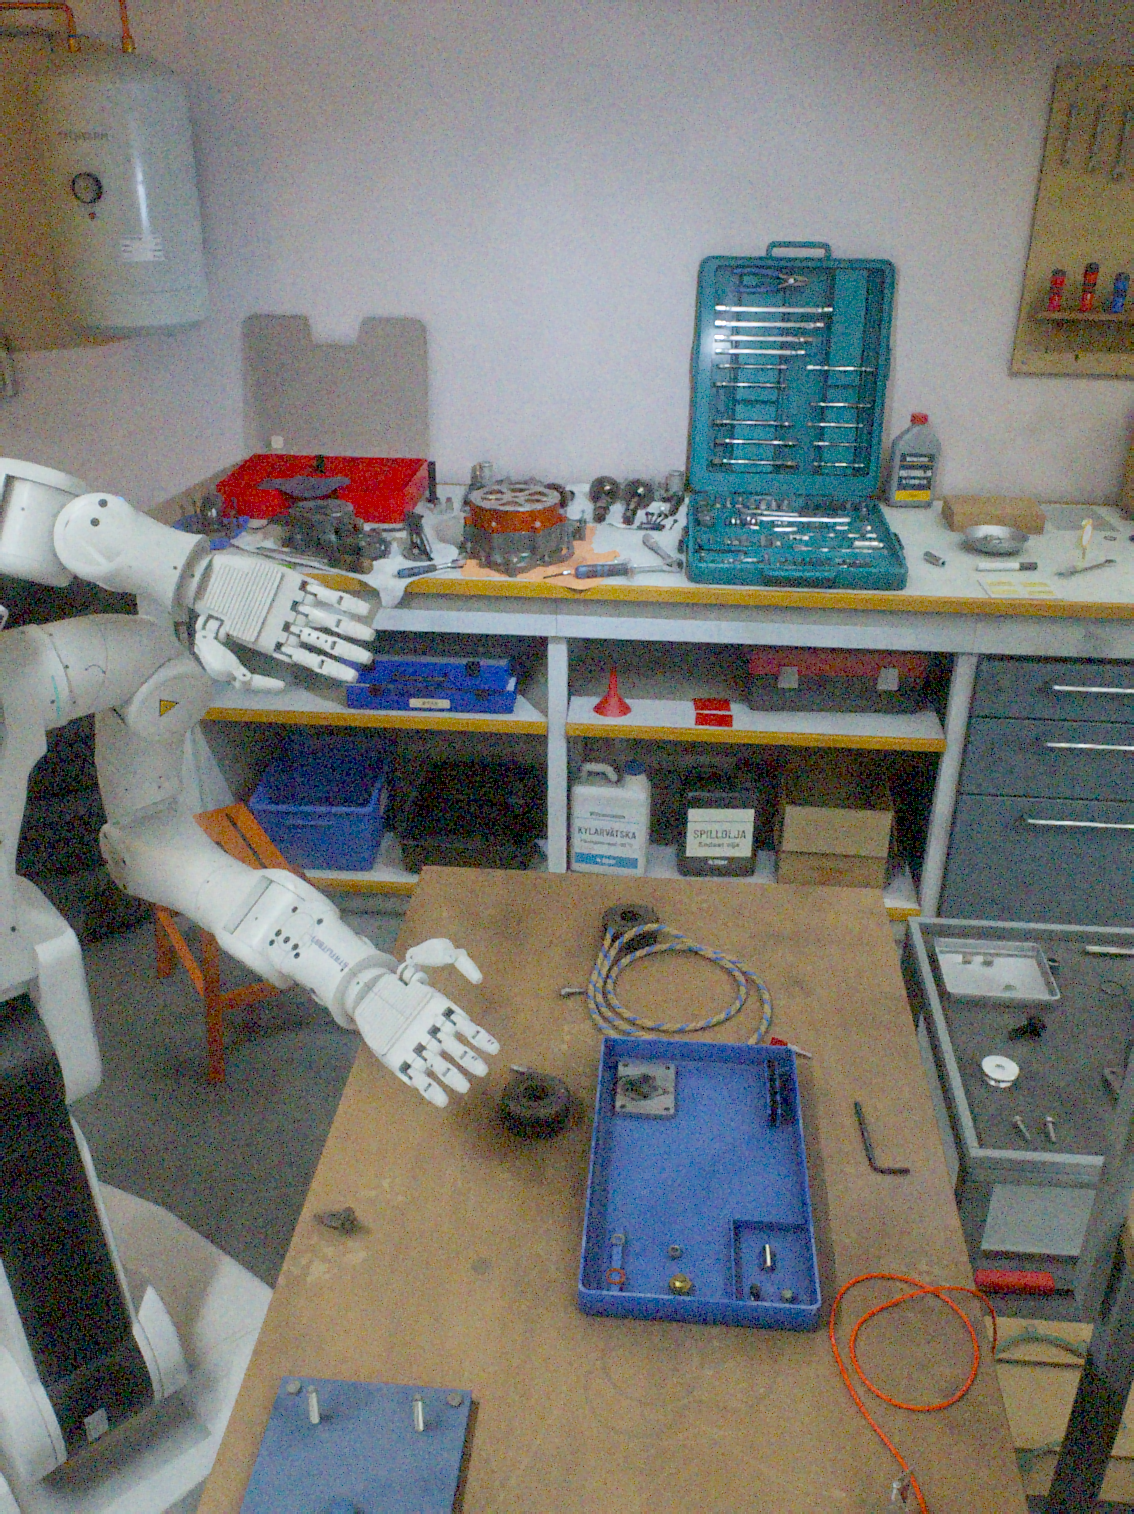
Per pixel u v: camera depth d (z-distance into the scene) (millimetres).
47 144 2815
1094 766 2852
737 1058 1368
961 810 2926
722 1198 1206
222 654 1156
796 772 3399
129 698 1309
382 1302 1103
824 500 3129
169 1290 1747
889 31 2885
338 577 2748
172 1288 1750
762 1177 1230
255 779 3446
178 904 1413
